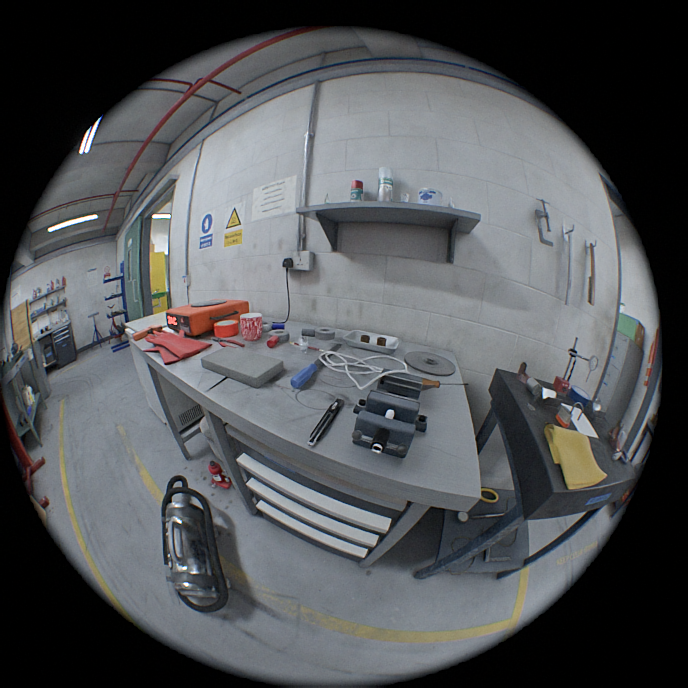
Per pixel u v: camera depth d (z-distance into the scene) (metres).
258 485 0.575
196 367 0.519
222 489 0.941
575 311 0.412
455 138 0.390
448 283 0.676
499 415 0.510
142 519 0.553
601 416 0.225
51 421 0.601
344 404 0.419
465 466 0.258
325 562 0.631
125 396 1.498
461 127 0.340
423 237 0.654
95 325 2.485
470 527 0.565
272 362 0.513
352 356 0.654
